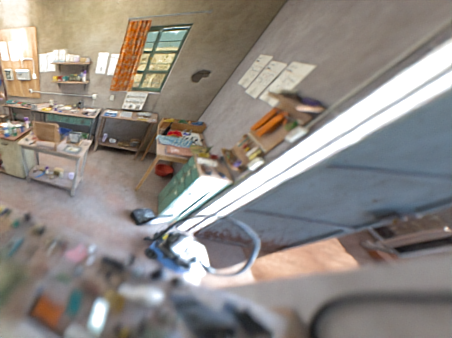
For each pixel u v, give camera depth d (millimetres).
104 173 3127
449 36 669
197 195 1747
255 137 1433
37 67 3360
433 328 500
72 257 1024
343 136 960
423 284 539
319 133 1004
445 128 817
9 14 2943
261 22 1898
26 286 600
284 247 1779
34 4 2688
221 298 838
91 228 2220
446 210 1591
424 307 524
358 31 994
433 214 1645
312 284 781
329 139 1003
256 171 1314
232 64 2216
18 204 2603
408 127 850
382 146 935
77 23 2620
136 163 3340
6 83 3957
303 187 1239
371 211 1231
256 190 1378
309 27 1344
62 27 2741
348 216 1313
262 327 707
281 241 1738
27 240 1127
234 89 2080
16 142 2384
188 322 768
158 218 1868
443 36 686
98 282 915
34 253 1055
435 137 850
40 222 1236
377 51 872
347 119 919
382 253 1771
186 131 2541
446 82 723
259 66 1769
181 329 755
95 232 2171
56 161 3508
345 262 1779
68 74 3224
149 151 3619
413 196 1080
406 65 750
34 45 3093
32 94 3857
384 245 1820
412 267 567
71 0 2464
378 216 1212
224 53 2180
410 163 957
